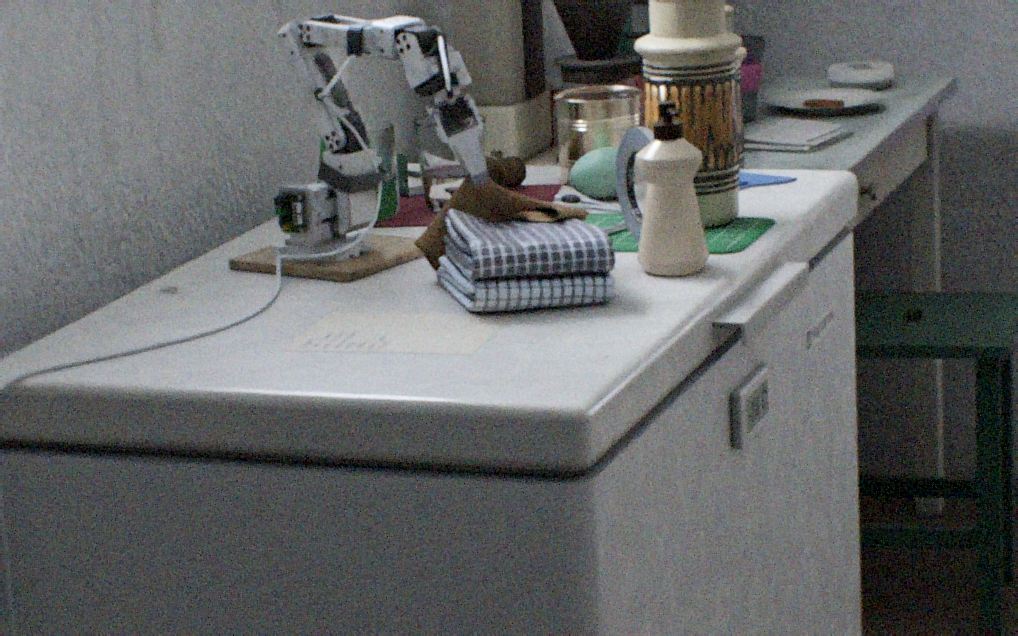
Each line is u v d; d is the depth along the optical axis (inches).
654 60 121.98
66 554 105.65
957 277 195.37
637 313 109.77
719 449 113.79
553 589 99.25
